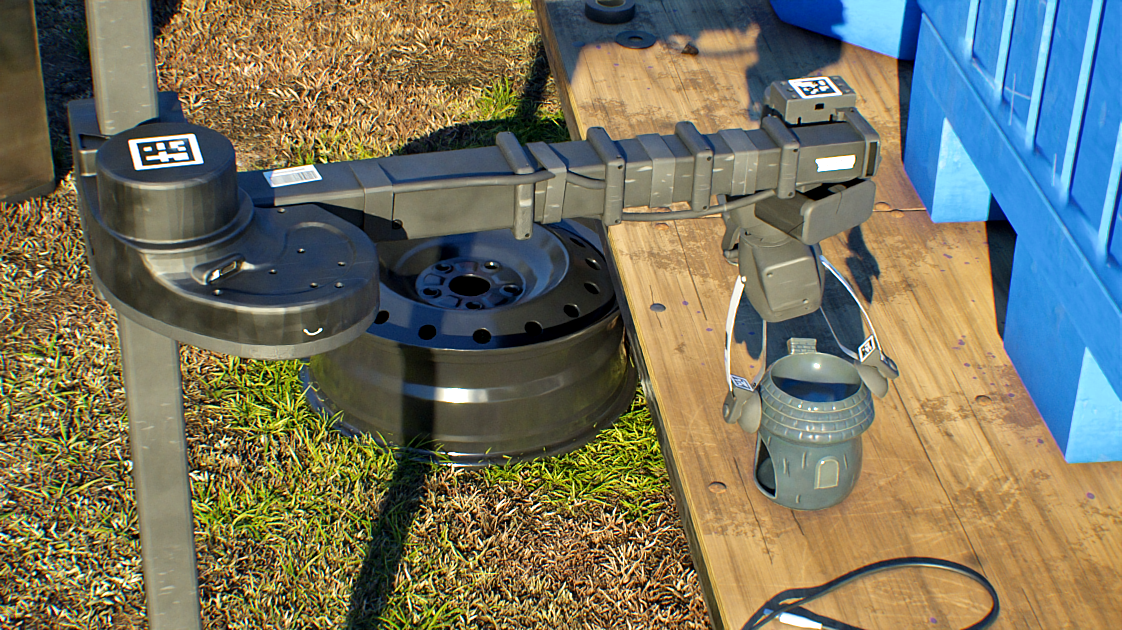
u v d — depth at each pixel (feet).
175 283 4.219
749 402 5.790
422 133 11.752
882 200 7.530
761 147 4.837
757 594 5.669
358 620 8.248
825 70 8.415
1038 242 6.221
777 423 5.818
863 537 5.891
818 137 4.901
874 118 8.072
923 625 5.583
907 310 6.907
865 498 6.043
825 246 7.240
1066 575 5.778
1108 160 5.582
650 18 8.782
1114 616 5.638
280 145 11.609
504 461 9.165
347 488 8.946
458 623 8.268
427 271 9.614
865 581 5.729
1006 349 6.584
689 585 8.521
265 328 4.195
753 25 8.755
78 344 9.884
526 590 8.482
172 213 4.195
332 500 8.936
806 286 5.316
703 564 5.959
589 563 8.655
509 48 12.750
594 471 9.159
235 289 4.236
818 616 5.600
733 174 4.832
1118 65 5.478
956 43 6.803
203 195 4.204
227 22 12.933
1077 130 5.835
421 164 4.677
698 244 7.225
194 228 4.232
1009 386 6.551
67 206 10.982
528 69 12.531
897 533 5.911
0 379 9.589
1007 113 6.354
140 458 4.980
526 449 9.224
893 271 7.114
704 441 6.253
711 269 7.087
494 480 9.081
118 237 4.247
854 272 7.100
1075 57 5.776
